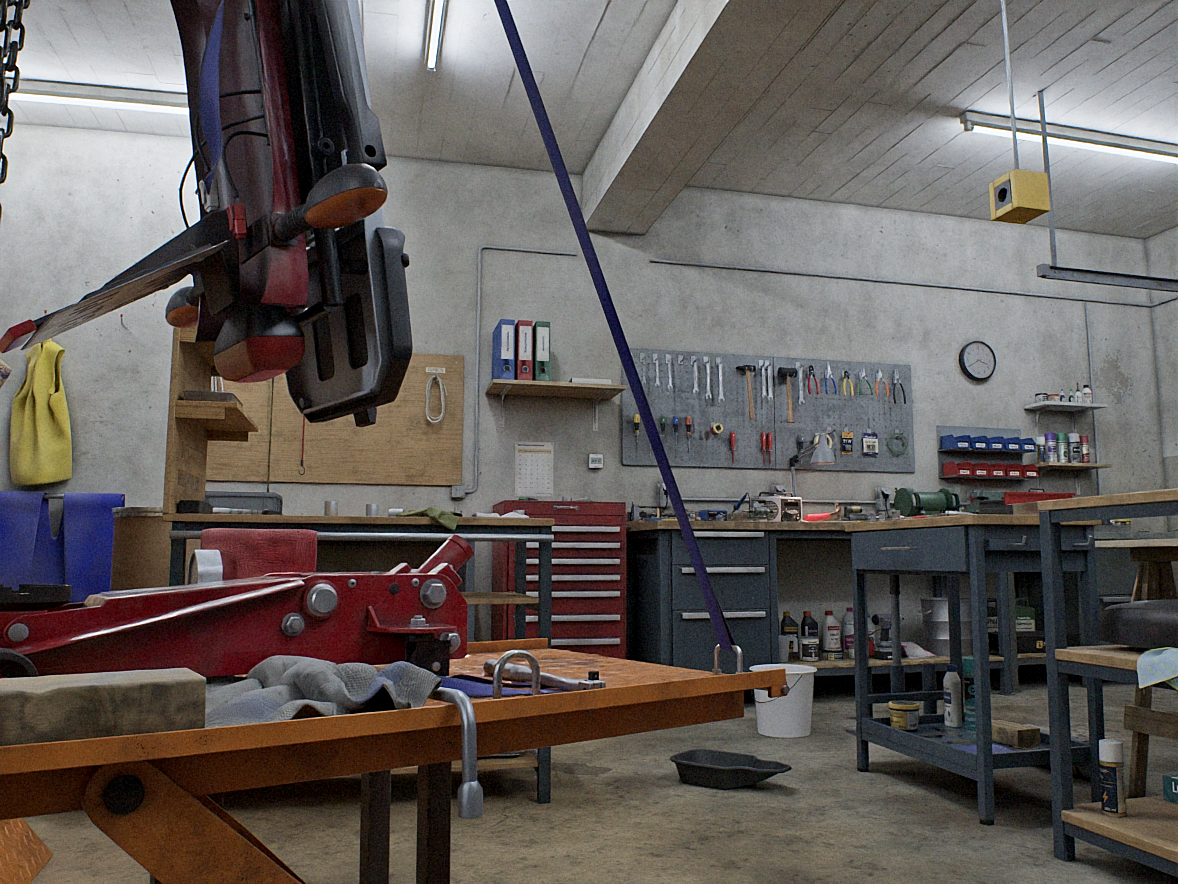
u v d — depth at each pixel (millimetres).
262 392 4503
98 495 4178
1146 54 3755
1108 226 5764
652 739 3530
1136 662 1873
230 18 1108
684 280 5137
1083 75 3940
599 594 4289
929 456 5385
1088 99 4147
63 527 4163
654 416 4983
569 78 4026
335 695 912
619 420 4947
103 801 759
